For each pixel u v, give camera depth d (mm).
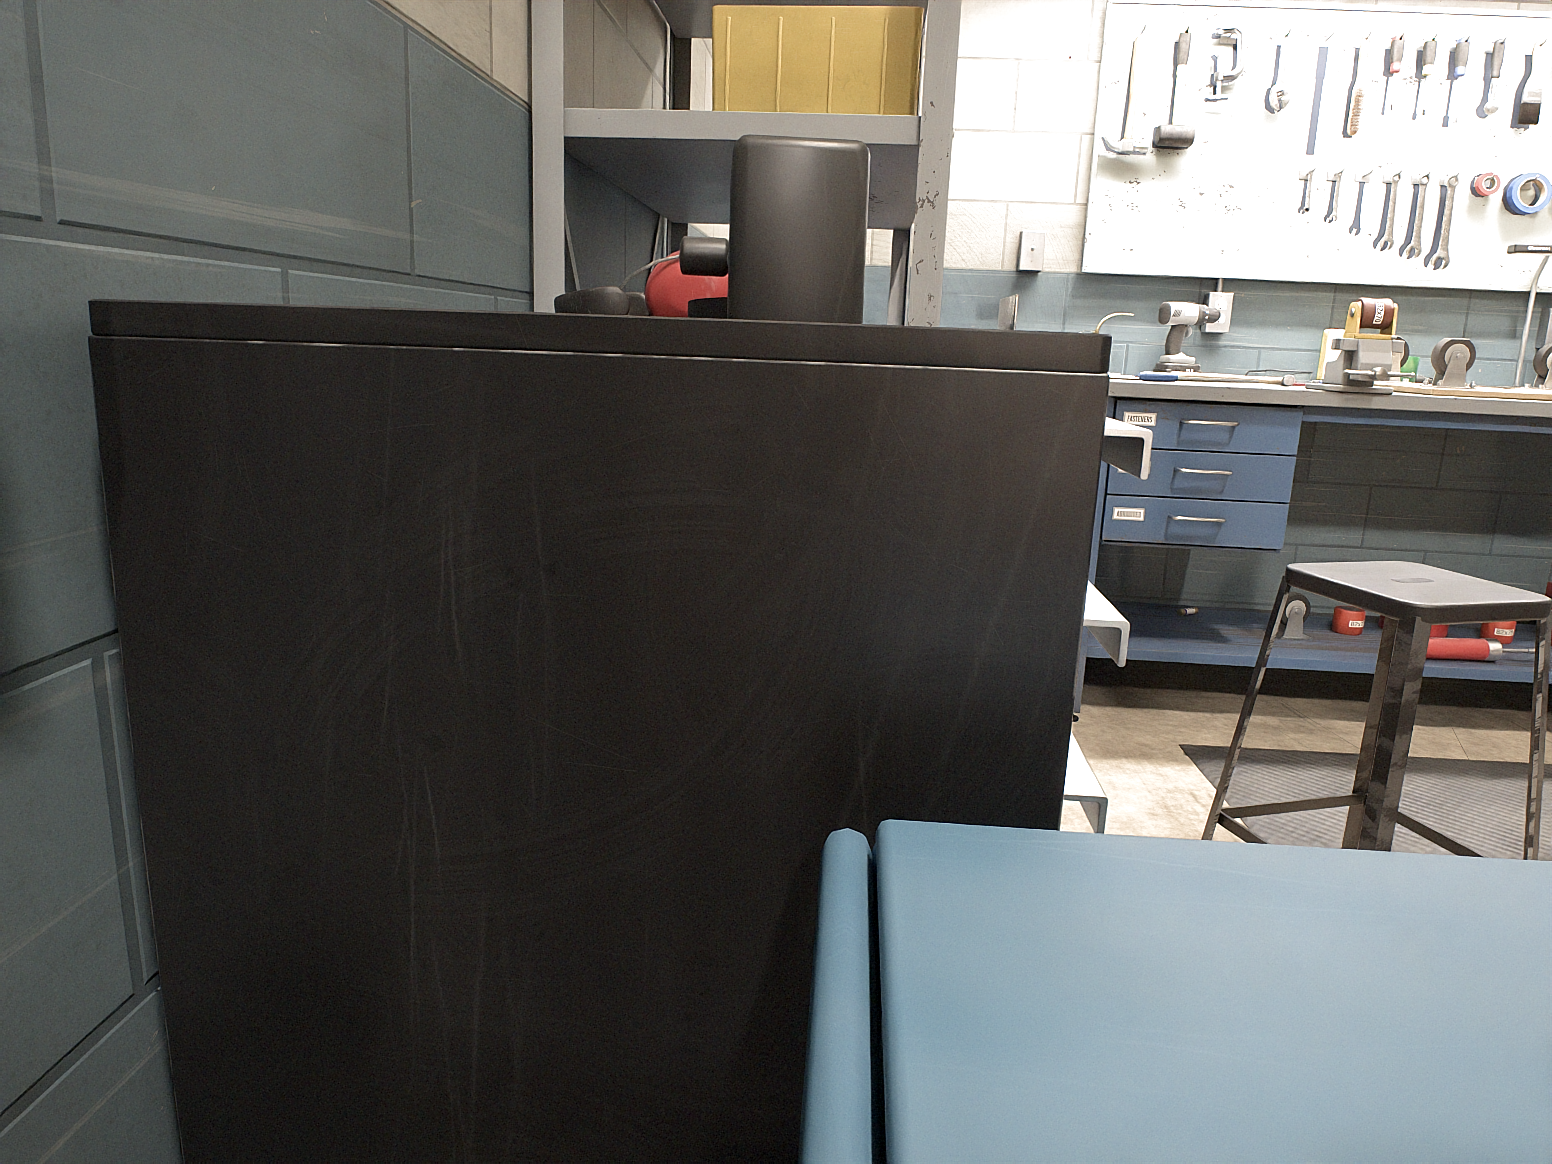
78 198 479
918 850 355
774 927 503
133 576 489
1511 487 3147
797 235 518
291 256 667
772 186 513
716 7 1134
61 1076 498
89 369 494
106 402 470
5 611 451
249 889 523
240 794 511
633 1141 538
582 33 1302
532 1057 531
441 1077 539
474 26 948
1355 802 1821
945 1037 259
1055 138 3033
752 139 509
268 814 512
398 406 460
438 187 891
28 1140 477
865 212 521
